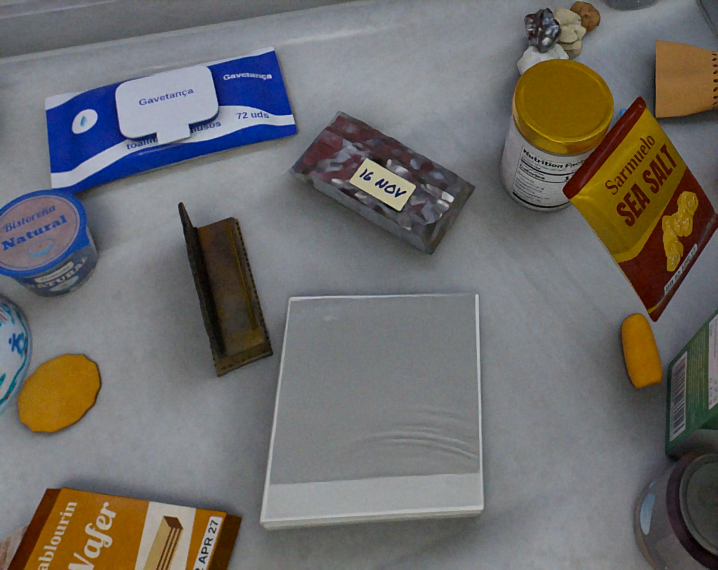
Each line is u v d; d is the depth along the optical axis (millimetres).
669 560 559
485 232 744
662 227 706
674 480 544
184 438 621
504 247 738
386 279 708
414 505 578
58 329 657
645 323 682
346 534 596
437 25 882
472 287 712
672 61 859
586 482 633
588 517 619
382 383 622
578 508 622
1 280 675
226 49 832
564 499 624
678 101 833
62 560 540
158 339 660
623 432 657
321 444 594
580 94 694
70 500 561
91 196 724
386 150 743
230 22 850
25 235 631
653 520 566
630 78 869
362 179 717
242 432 627
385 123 801
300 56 837
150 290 681
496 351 683
